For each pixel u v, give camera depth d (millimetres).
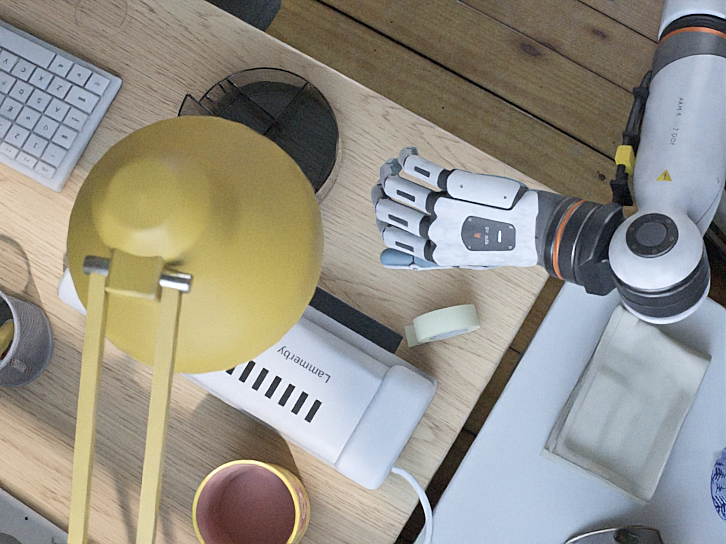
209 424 1028
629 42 1844
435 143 1062
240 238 593
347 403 958
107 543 1014
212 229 560
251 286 603
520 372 1004
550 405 998
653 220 784
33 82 1080
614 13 1855
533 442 993
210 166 595
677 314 799
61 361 1046
